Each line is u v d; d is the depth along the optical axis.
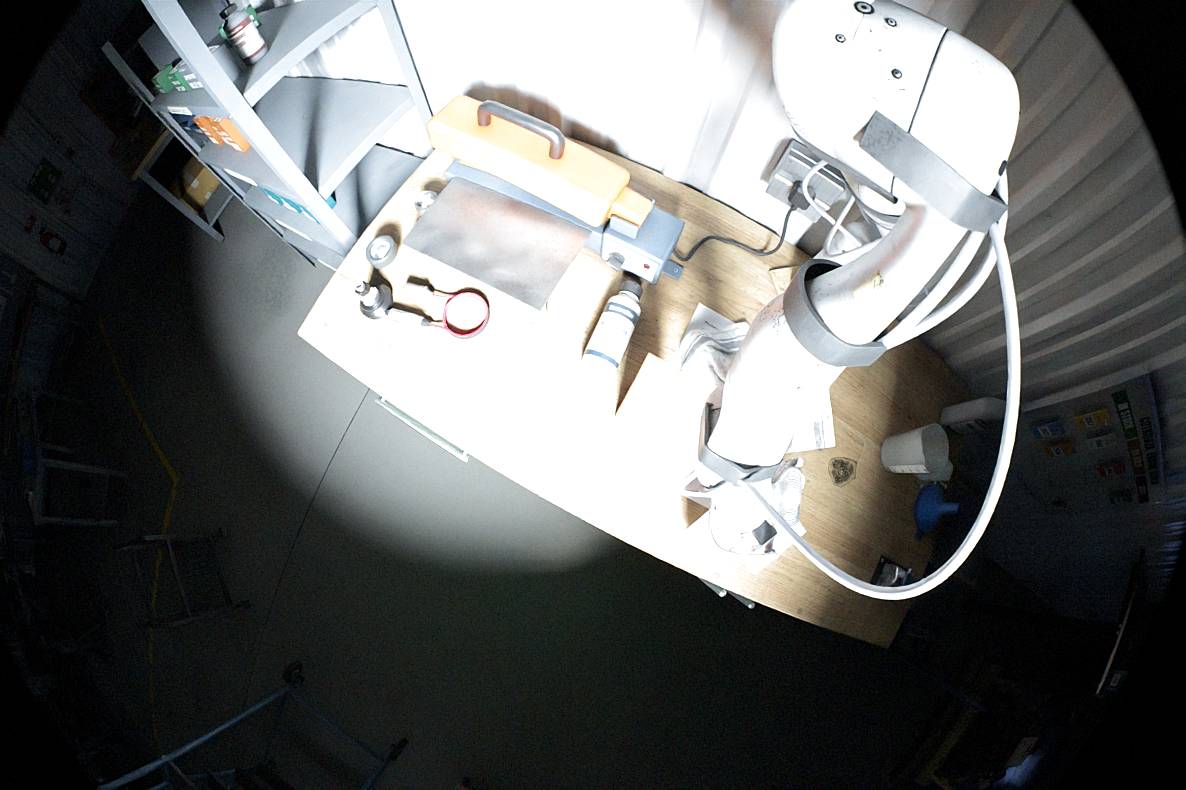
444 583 1.391
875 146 0.098
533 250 0.614
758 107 0.477
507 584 1.395
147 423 1.502
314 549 1.402
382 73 0.735
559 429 0.621
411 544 1.422
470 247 0.616
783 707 1.239
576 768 1.193
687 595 1.382
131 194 1.908
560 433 0.620
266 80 0.393
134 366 1.584
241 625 1.288
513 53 0.585
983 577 1.301
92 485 1.214
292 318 1.625
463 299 0.666
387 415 1.529
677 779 1.163
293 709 1.196
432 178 0.726
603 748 1.222
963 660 1.164
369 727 1.211
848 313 0.168
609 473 0.607
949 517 0.921
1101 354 0.244
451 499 1.463
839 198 0.544
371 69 0.753
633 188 0.716
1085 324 0.260
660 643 1.339
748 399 0.263
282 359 1.582
